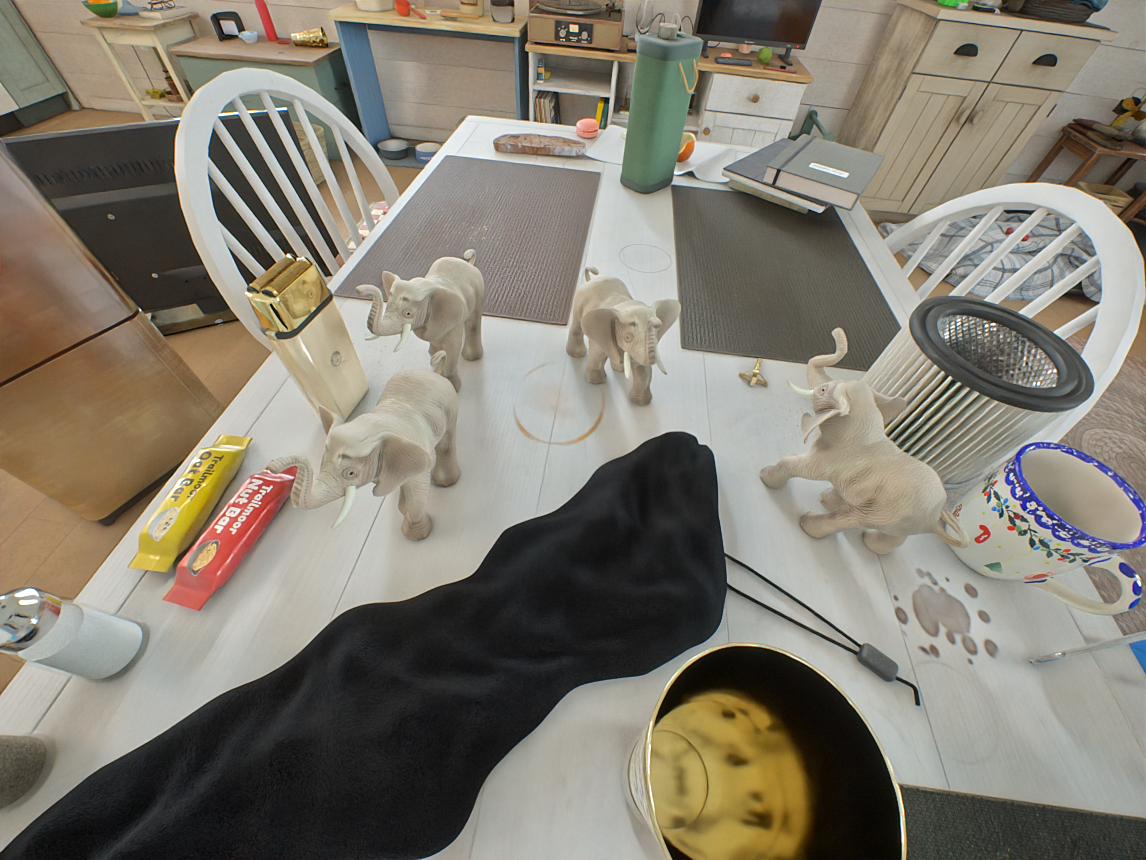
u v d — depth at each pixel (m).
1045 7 1.735
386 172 0.889
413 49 2.416
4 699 0.271
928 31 1.795
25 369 0.846
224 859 0.217
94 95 2.773
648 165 0.730
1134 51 2.051
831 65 2.254
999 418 0.345
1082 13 1.725
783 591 0.344
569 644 0.298
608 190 0.771
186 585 0.312
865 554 0.371
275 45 2.297
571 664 0.291
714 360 0.511
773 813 0.198
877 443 0.323
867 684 0.309
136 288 1.454
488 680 0.280
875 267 0.665
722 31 2.038
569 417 0.445
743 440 0.440
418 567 0.342
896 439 0.423
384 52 2.441
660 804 0.257
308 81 2.227
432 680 0.276
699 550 0.327
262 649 0.300
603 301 0.415
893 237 0.757
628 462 0.373
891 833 0.141
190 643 0.299
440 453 0.371
